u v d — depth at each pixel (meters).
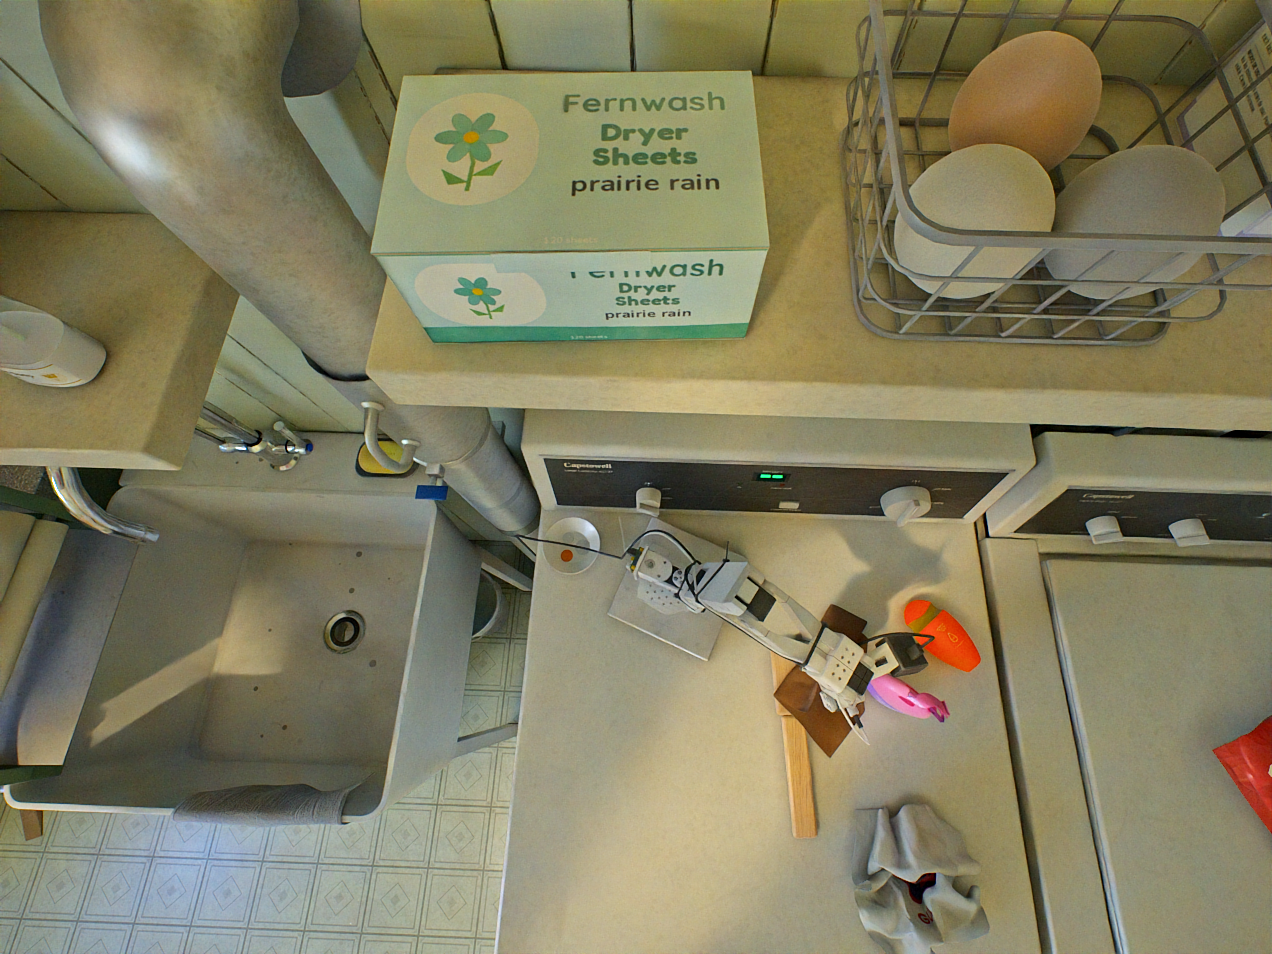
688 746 0.777
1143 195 0.257
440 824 1.544
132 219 0.520
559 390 0.319
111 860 1.517
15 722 0.811
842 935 0.705
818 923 0.709
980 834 0.741
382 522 1.094
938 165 0.273
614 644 0.821
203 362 0.498
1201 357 0.309
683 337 0.312
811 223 0.340
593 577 0.854
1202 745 0.764
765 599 0.593
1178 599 0.828
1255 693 0.785
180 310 0.487
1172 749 0.762
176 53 0.279
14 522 0.793
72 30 0.267
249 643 1.174
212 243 0.345
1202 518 0.796
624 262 0.251
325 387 0.845
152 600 1.024
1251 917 0.699
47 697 0.829
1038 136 0.291
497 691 1.657
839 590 0.847
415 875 1.505
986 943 0.702
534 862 0.731
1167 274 0.271
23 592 0.808
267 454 0.919
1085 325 0.316
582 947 0.701
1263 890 0.709
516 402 0.335
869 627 0.829
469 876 1.504
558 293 0.273
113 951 1.450
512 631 1.713
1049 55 0.280
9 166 0.481
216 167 0.308
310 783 0.955
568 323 0.297
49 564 0.838
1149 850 0.723
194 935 1.461
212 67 0.290
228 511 1.063
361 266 0.421
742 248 0.246
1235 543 0.865
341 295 0.417
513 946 0.702
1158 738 0.767
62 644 0.852
